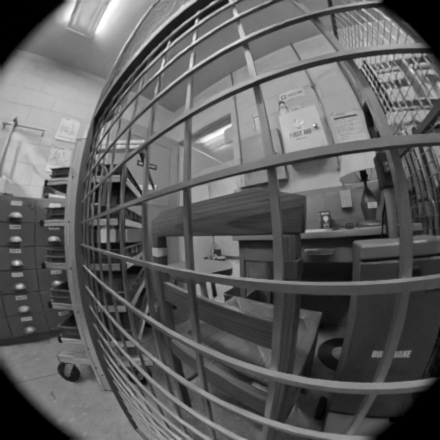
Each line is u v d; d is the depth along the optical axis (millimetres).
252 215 237
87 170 296
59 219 474
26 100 611
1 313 340
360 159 558
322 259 593
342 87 828
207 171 4732
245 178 1285
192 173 5075
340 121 878
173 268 88
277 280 58
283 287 53
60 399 228
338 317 846
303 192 1072
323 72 901
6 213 479
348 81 776
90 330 251
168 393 99
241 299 693
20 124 626
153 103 121
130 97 1576
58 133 951
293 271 185
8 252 471
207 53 1210
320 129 872
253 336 228
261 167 61
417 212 577
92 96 1175
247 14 68
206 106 81
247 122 1374
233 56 1262
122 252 138
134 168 1460
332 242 572
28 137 716
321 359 588
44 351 444
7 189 610
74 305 415
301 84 1035
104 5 431
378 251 269
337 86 852
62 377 333
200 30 923
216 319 285
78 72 968
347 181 766
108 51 911
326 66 875
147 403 130
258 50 1168
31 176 786
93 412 248
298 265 187
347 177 760
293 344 180
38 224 664
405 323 192
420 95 390
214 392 483
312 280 998
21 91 539
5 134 528
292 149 999
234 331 255
